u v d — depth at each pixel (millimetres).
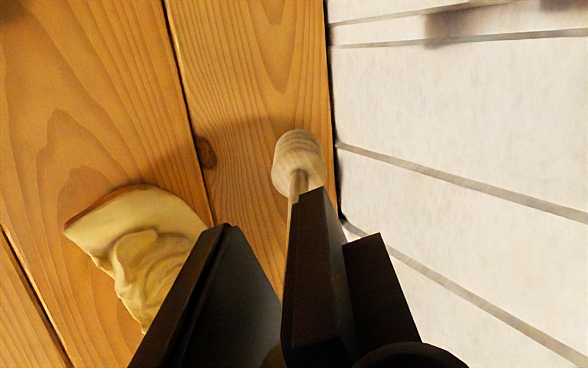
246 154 273
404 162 263
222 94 249
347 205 336
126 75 214
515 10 172
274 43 259
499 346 233
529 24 169
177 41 224
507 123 185
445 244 246
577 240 173
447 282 261
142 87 221
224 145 261
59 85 198
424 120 230
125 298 199
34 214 210
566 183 176
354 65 270
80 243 198
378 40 251
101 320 250
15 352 226
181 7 219
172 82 229
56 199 213
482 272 227
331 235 53
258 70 258
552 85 162
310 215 57
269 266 317
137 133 227
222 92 249
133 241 205
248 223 292
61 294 230
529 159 181
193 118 244
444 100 213
